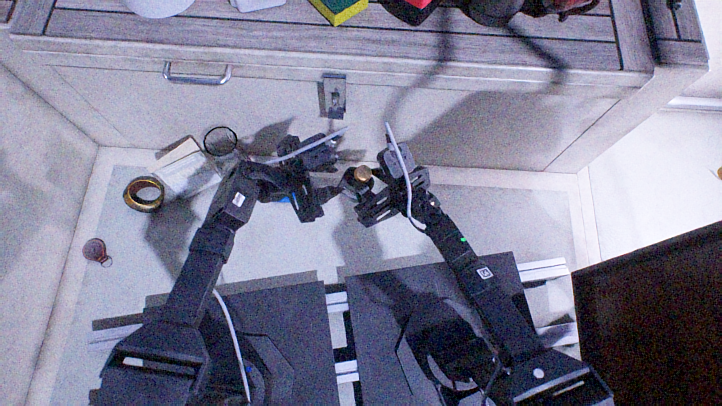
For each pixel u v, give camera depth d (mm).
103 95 832
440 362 728
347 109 834
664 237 1009
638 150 1085
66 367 880
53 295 922
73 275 944
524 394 450
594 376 456
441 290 907
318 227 995
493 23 668
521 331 505
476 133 896
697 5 860
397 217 1008
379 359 857
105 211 994
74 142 961
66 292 932
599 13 695
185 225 988
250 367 770
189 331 462
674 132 1106
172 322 473
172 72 720
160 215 995
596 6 651
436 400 827
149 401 420
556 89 708
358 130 910
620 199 1038
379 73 693
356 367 857
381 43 663
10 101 780
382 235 992
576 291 855
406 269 920
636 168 1068
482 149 964
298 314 883
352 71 692
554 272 933
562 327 894
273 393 823
